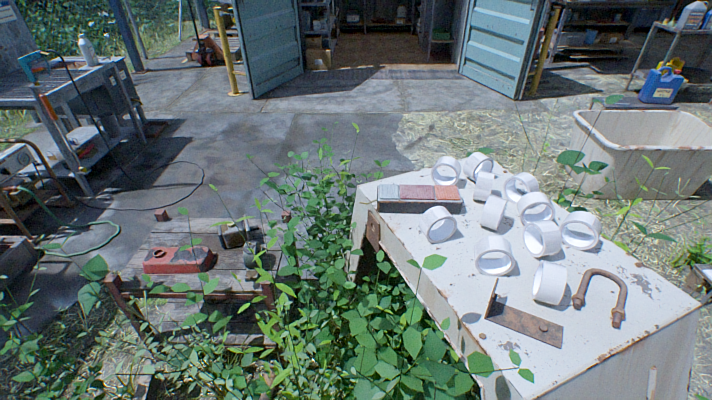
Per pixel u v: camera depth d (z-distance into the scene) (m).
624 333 0.785
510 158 3.332
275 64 4.683
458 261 0.958
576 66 5.526
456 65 5.564
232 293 1.447
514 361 0.514
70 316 1.987
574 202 2.793
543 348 0.758
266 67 4.545
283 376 0.922
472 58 4.922
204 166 3.230
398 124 3.910
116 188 2.960
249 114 4.141
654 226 2.564
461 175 1.292
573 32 5.515
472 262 0.955
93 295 1.292
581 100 4.447
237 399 1.003
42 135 3.741
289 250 1.524
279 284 1.146
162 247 1.554
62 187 2.687
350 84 4.927
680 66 4.146
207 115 4.125
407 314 0.761
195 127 3.875
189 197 2.856
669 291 0.875
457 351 0.861
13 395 1.649
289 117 4.070
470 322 0.809
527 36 4.026
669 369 0.870
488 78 4.733
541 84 4.908
